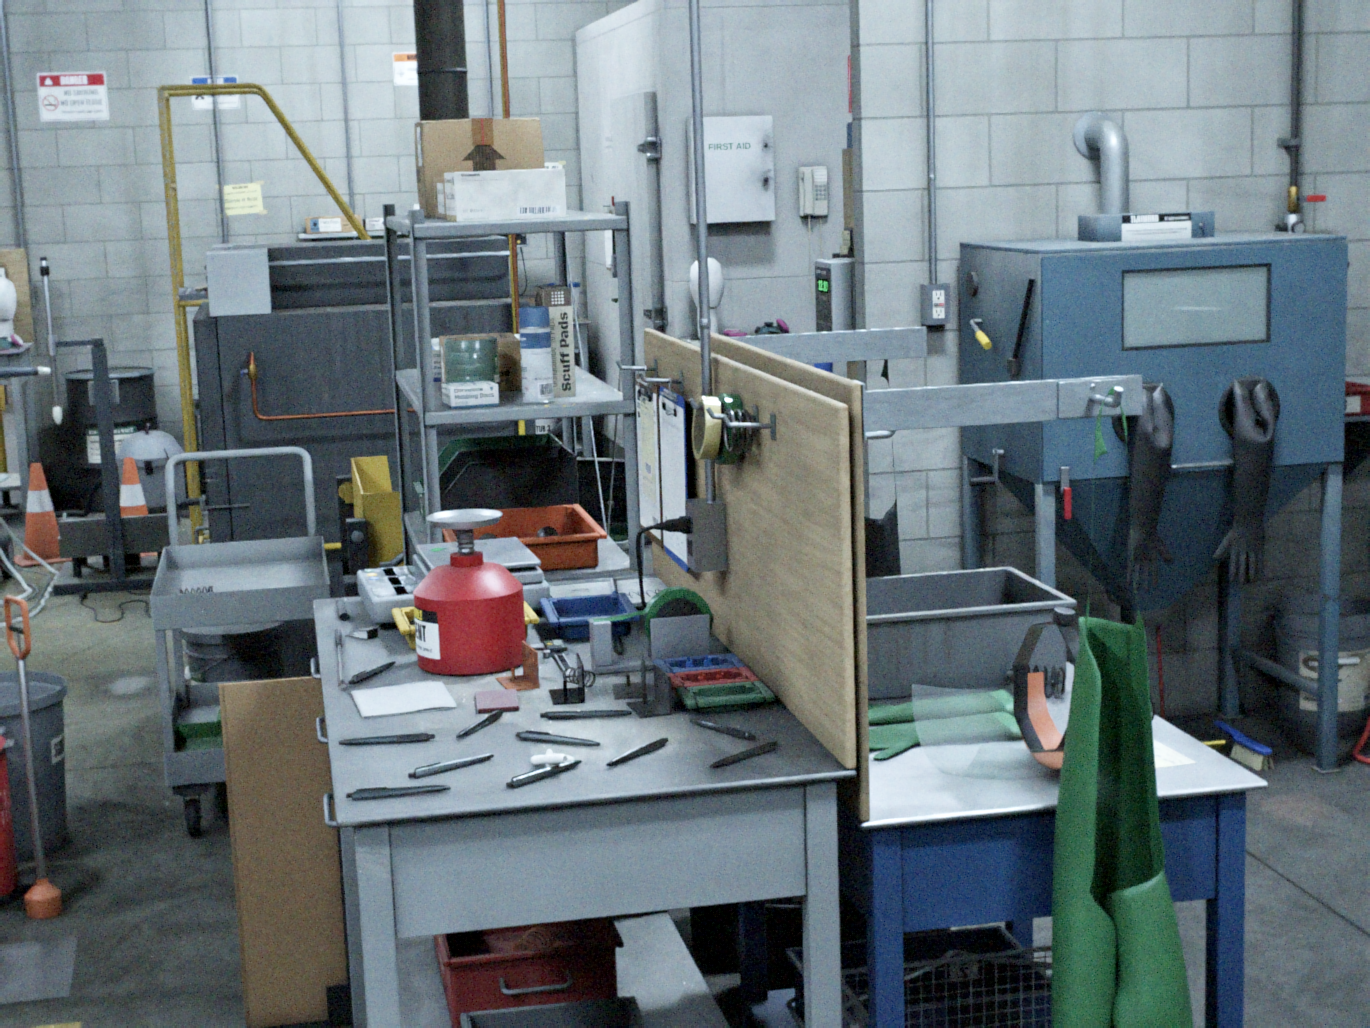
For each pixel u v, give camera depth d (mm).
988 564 6015
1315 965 4299
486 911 2717
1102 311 5245
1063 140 5849
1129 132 5885
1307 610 6153
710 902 2779
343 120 11256
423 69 6791
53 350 8484
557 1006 3495
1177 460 5354
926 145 5771
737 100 9061
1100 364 5267
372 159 11321
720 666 3248
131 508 9499
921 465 5924
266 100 9023
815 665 2880
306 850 4114
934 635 3488
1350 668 5893
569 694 3199
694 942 4507
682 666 3304
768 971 4082
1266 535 6180
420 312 4113
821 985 2824
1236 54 5911
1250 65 5925
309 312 6440
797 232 9212
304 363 6449
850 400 2750
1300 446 5418
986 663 3516
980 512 5984
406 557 5141
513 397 4356
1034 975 3642
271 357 6426
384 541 5348
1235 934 3021
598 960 3648
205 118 11109
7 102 10893
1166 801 2970
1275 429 5395
